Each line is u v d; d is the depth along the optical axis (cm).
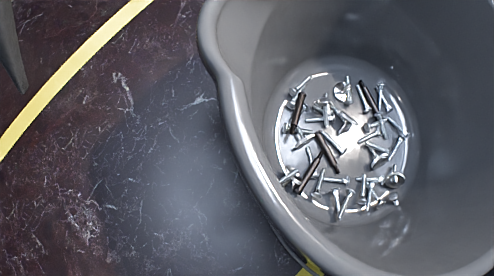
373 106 45.5
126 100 47.2
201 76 48.0
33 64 48.8
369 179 43.4
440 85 37.8
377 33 40.6
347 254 19.7
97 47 49.2
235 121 21.1
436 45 35.4
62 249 42.1
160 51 48.9
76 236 42.6
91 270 41.6
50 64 48.7
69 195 44.0
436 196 34.9
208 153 45.4
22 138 45.8
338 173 43.6
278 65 40.9
